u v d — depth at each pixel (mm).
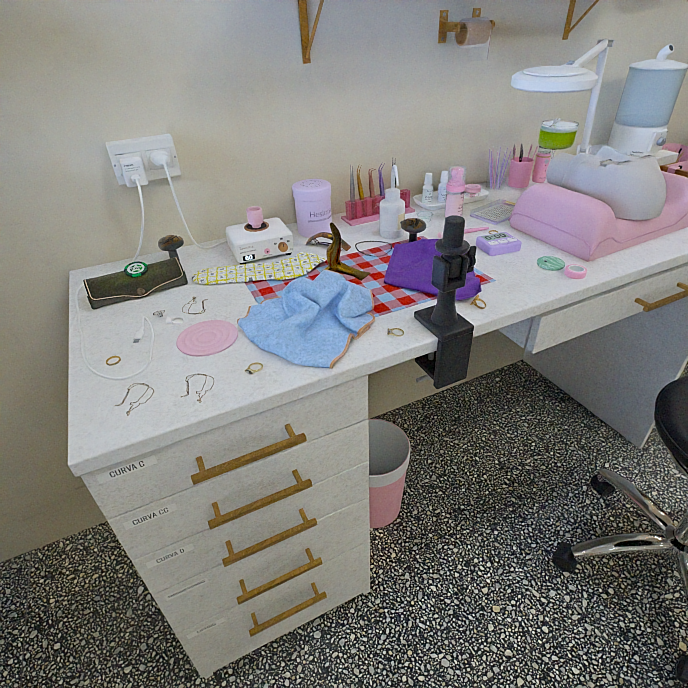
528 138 1271
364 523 913
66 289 948
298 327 687
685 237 947
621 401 1472
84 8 738
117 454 550
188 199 960
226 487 682
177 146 900
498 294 793
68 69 768
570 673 986
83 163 846
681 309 1217
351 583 1025
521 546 1217
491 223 1040
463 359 731
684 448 843
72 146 826
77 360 686
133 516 631
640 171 871
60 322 977
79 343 722
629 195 877
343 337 685
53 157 822
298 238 1015
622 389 1455
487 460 1446
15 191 823
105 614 1118
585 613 1080
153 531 663
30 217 854
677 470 1390
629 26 1223
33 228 865
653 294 943
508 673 990
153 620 1103
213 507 680
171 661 1032
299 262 899
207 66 852
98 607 1132
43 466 1140
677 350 1259
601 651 1016
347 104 1003
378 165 1112
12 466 1103
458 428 1558
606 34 1204
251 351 688
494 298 783
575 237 877
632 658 1003
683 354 1247
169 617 790
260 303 792
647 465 1409
